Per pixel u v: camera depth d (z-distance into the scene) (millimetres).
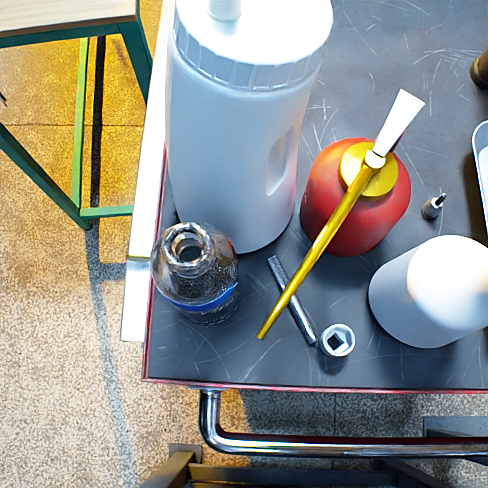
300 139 554
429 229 529
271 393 1427
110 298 1493
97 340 1463
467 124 560
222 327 506
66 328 1471
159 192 532
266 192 395
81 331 1469
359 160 415
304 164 547
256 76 257
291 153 390
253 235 471
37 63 1694
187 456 1291
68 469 1372
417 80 574
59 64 1691
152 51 1699
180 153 355
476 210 535
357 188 378
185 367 496
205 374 494
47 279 1507
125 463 1378
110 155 1604
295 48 252
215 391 559
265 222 453
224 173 349
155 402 1421
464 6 602
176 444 1386
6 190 1578
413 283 390
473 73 567
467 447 540
